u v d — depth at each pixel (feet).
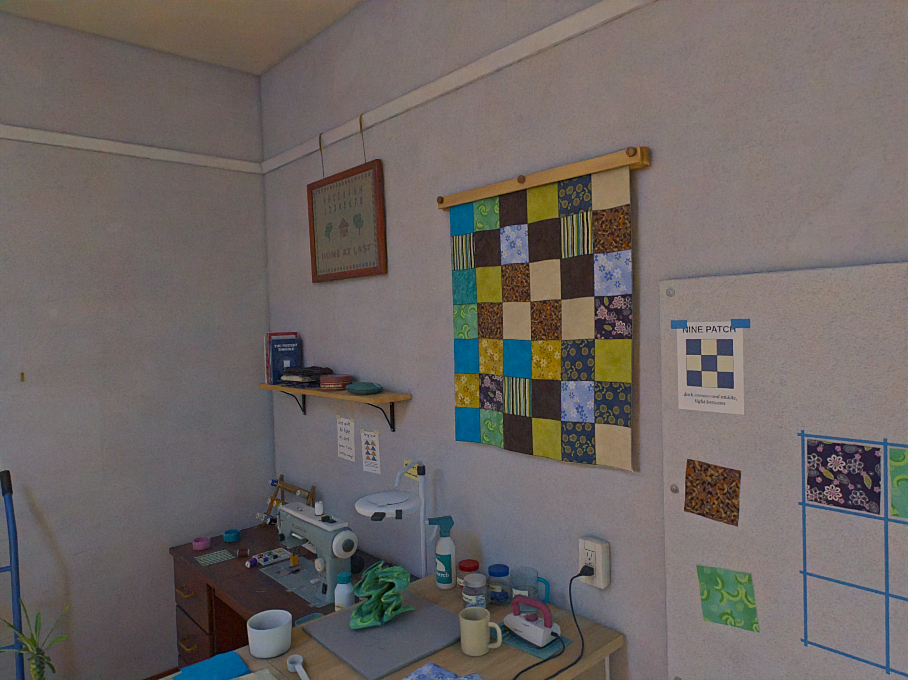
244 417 9.829
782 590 4.237
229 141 9.664
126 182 8.694
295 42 8.845
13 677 7.837
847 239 3.950
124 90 8.676
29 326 7.945
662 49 4.828
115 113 8.601
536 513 6.000
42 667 3.490
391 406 7.646
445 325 6.875
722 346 4.469
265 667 4.926
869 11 3.809
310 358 9.156
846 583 3.943
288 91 9.304
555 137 5.635
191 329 9.285
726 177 4.502
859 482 3.862
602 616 5.477
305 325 9.225
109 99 8.551
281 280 9.733
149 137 8.893
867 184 3.856
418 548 7.413
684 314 4.677
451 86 6.579
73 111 8.266
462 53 6.488
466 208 6.370
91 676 8.414
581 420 5.405
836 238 3.995
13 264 7.832
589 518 5.536
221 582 7.389
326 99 8.516
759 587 4.351
